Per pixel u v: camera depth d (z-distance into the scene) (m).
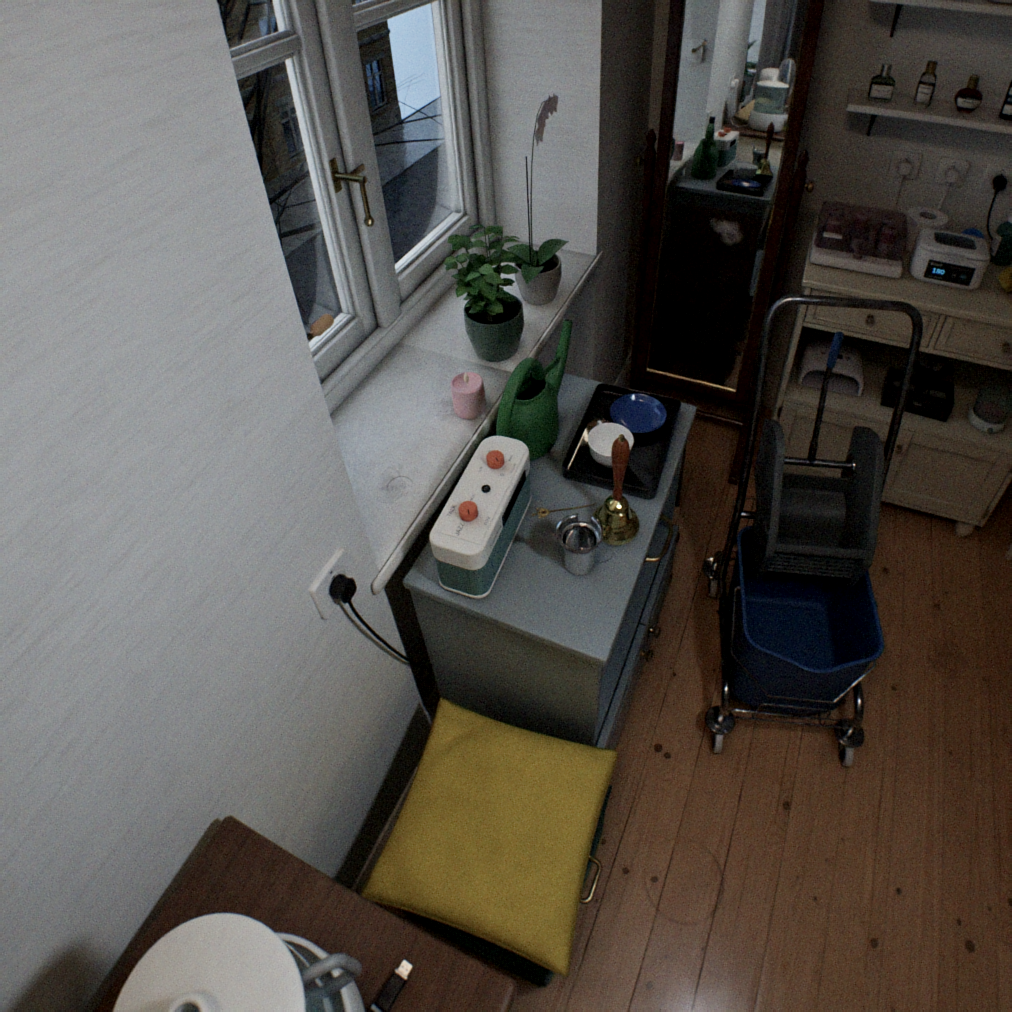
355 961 0.550
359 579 1.047
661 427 1.410
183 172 0.588
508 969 1.144
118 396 0.573
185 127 0.579
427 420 1.386
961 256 1.631
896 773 1.510
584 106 1.660
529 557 1.172
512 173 1.857
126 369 0.576
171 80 0.554
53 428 0.519
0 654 0.502
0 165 0.437
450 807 1.083
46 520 0.526
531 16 1.581
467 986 0.649
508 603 1.100
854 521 1.501
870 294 1.694
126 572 0.616
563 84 1.649
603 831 1.355
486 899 0.978
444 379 1.489
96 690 0.602
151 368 0.602
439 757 1.162
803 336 2.234
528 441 1.315
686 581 1.979
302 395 0.822
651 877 1.371
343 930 0.691
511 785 1.113
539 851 1.032
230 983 0.475
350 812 1.183
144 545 0.632
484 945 1.017
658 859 1.399
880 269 1.733
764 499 1.515
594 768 1.142
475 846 1.035
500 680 1.248
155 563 0.649
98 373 0.550
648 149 1.914
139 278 0.570
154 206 0.568
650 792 1.516
